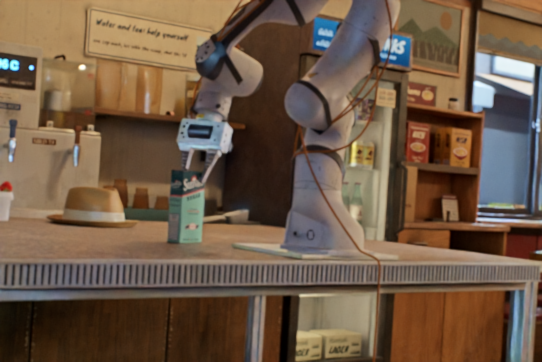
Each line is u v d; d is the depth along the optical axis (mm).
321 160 1949
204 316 3288
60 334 2944
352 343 3864
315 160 1950
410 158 4423
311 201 1944
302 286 1812
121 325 3080
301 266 1757
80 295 1530
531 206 5463
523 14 5135
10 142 2963
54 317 2929
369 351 3917
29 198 3084
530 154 5439
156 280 1571
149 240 2094
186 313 3240
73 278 1479
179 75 3826
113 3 3624
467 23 4943
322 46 3542
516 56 5178
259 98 3758
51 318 2923
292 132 3557
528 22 5206
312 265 1780
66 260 1499
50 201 3131
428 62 4753
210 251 1874
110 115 3472
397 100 3849
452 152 4610
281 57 3646
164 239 2166
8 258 1446
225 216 3413
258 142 3746
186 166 2134
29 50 3064
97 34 3576
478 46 4970
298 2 2007
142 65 3716
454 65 4879
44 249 1655
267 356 3475
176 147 3831
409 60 3844
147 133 3742
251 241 2313
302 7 2013
